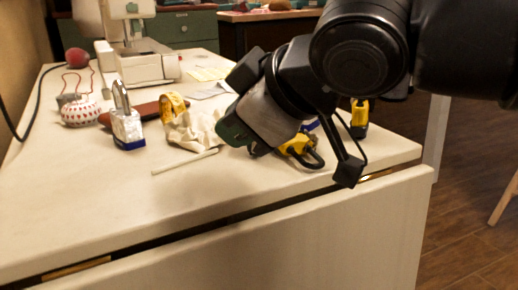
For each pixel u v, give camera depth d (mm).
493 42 213
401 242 541
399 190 497
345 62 249
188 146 531
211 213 403
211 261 393
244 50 2902
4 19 873
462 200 1726
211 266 395
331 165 479
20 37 1036
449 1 225
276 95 306
